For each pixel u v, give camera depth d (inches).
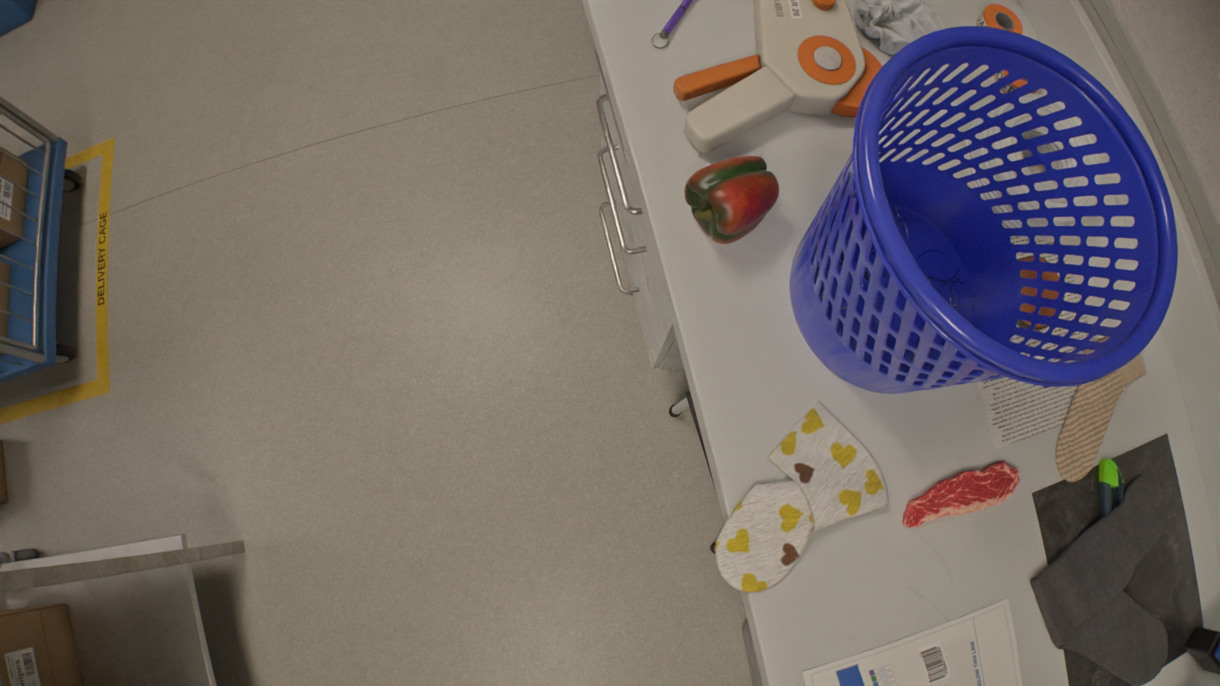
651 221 24.60
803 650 21.24
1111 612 20.84
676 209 24.69
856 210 24.67
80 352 58.48
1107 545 21.46
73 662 42.96
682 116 25.60
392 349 59.25
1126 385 23.33
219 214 62.05
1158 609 21.34
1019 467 22.72
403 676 52.79
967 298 23.96
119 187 62.77
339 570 54.72
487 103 65.03
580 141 64.16
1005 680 20.87
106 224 61.73
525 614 54.35
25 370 50.92
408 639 53.56
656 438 57.93
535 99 65.19
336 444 57.21
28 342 51.23
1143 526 22.01
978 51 15.53
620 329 60.03
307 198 62.49
